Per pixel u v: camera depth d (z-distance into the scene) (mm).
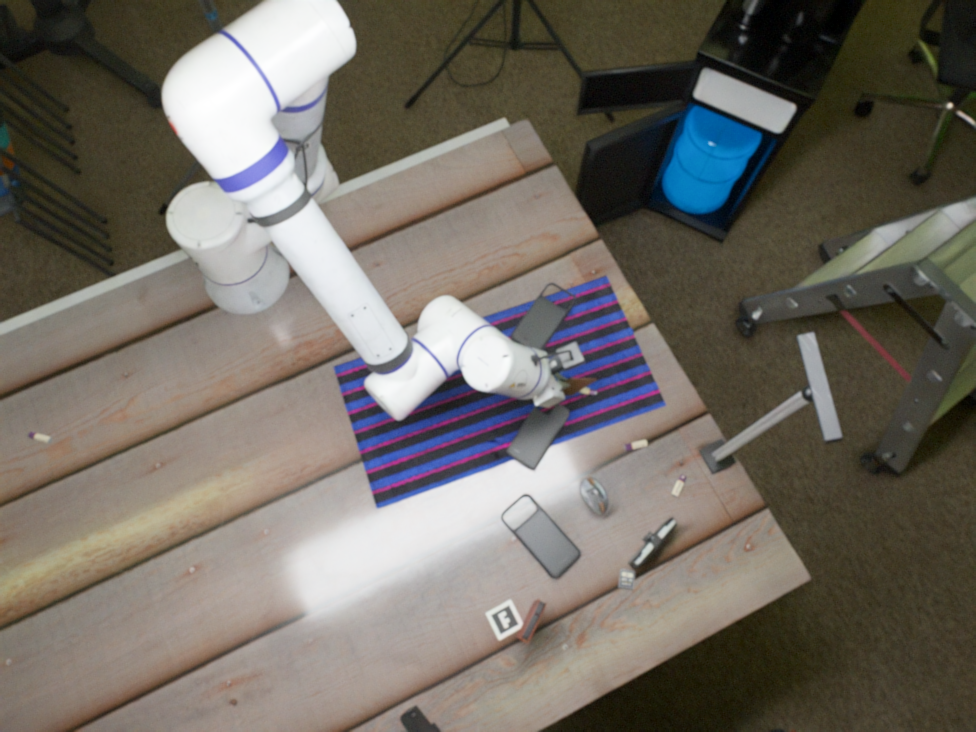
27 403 1600
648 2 2978
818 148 2737
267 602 1460
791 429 2366
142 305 1681
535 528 1493
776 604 2181
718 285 2542
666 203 2618
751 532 1509
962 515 2273
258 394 1609
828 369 2436
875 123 2776
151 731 1380
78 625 1444
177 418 1589
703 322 2494
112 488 1537
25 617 1449
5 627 1443
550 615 1453
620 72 1951
